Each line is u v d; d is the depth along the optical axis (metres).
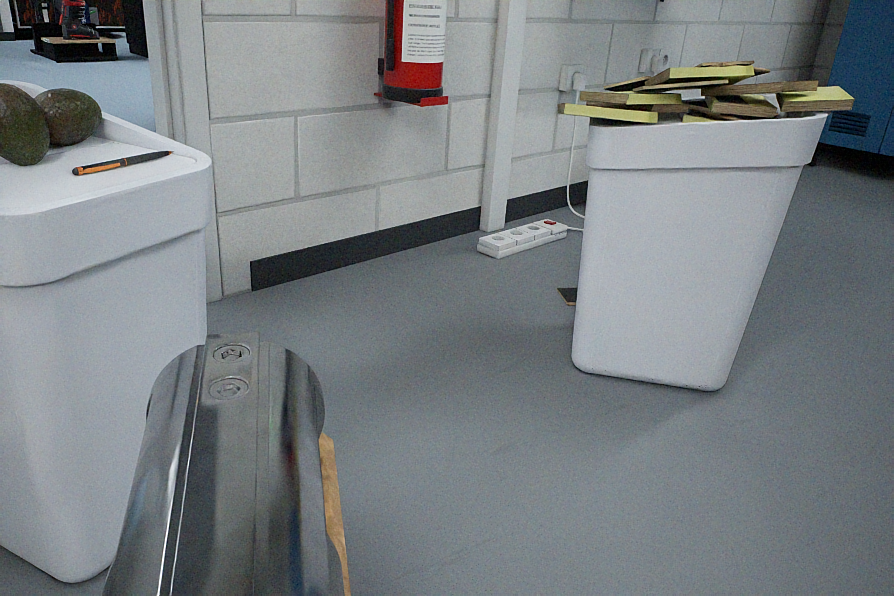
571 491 1.136
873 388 1.503
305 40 1.616
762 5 3.131
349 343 1.535
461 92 2.017
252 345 0.651
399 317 1.666
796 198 2.889
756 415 1.376
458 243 2.150
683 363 1.409
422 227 2.086
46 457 0.797
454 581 0.952
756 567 1.010
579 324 1.435
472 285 1.865
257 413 0.568
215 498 0.485
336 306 1.698
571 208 2.463
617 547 1.029
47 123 0.855
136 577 0.449
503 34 2.013
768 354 1.614
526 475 1.165
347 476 1.134
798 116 1.301
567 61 2.307
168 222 0.825
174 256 0.861
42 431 0.781
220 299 1.691
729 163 1.224
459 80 1.996
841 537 1.078
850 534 1.086
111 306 0.797
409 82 1.680
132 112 3.595
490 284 1.879
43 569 0.896
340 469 1.149
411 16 1.620
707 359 1.395
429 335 1.593
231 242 1.659
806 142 1.188
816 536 1.077
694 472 1.201
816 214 2.693
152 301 0.850
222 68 1.501
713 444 1.279
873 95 3.182
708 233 1.291
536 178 2.403
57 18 5.188
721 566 1.008
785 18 3.340
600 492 1.138
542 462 1.199
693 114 1.341
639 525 1.074
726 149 1.215
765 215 1.257
